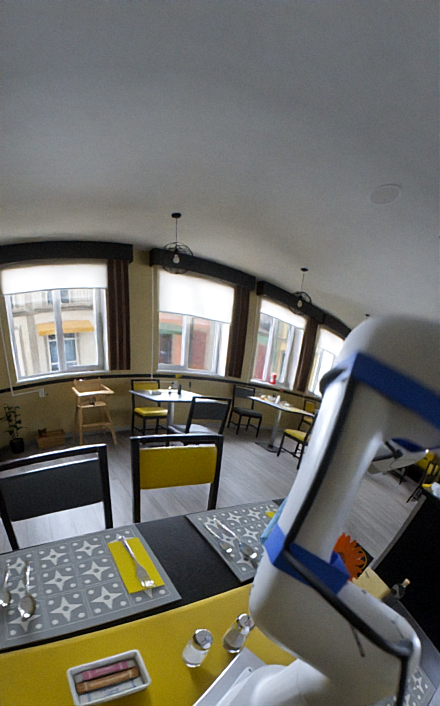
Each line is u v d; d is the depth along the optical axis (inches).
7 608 19.50
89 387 112.71
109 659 15.09
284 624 6.04
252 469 104.40
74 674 15.21
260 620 6.86
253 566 21.61
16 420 122.66
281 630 6.19
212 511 27.98
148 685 13.77
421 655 12.15
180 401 85.44
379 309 50.05
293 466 111.32
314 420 86.57
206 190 22.81
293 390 142.70
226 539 24.40
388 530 72.06
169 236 50.83
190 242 53.40
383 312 50.47
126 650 16.88
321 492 4.55
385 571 43.36
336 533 4.85
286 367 133.90
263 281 75.72
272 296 82.49
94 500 37.65
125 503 83.15
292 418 162.74
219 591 20.08
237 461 110.51
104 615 18.82
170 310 93.39
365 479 110.92
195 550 23.68
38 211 33.18
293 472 105.38
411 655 3.38
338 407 3.46
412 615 35.43
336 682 5.45
